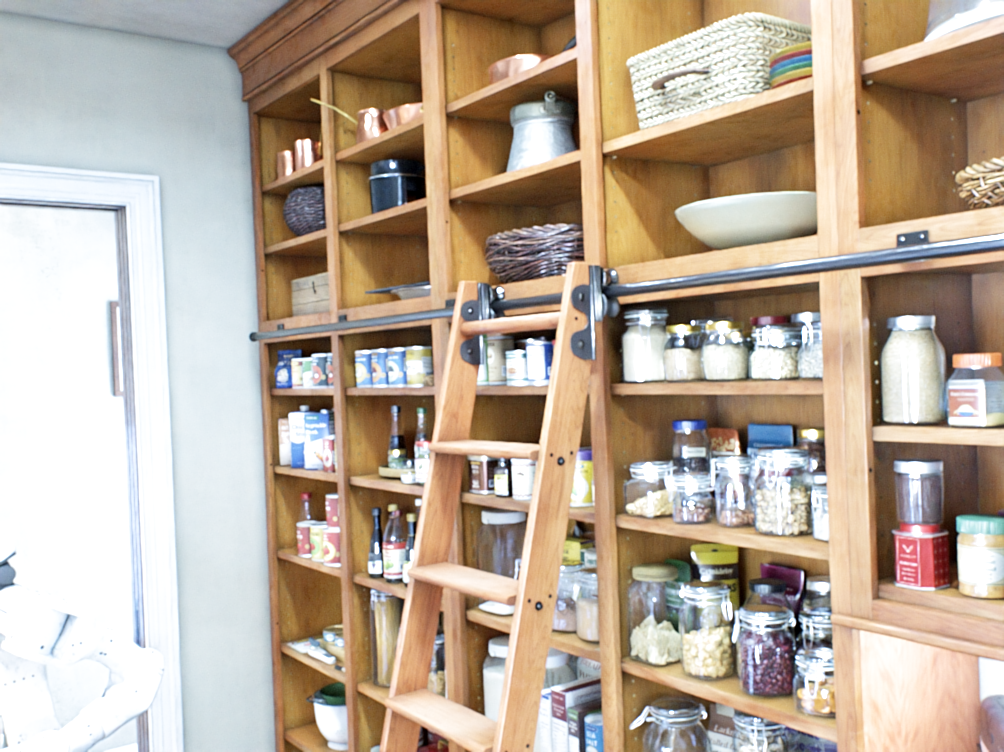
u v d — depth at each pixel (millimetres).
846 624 1625
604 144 2108
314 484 3745
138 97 3406
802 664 1775
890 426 1607
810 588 2036
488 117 2659
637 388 2055
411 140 2889
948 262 1475
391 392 2898
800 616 1942
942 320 1767
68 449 4406
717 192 2305
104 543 4490
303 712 3711
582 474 2265
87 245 4462
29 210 4327
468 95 2513
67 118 3273
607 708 2140
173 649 3428
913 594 1568
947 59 1541
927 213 1743
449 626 2648
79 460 4432
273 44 3356
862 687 1647
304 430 3418
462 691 2609
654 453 2210
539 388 2324
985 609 1475
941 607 1531
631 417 2171
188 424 3491
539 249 2359
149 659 2449
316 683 3742
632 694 2163
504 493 2490
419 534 2184
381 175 2959
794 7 2114
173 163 3471
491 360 2510
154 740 3402
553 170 2278
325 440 3326
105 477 4495
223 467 3562
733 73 1877
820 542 1740
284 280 3685
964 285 1810
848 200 1608
